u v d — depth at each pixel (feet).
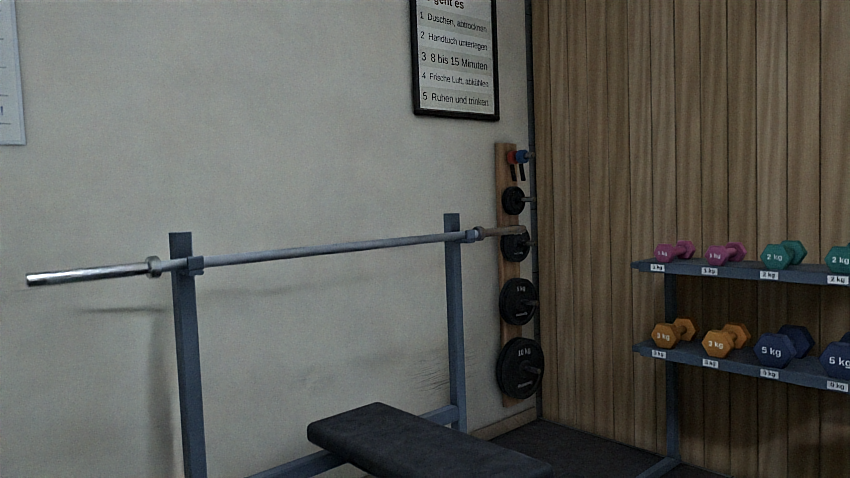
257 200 6.352
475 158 8.517
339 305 7.059
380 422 5.680
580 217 8.760
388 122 7.480
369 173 7.304
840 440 6.517
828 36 6.336
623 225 8.257
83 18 5.246
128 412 5.556
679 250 7.049
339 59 6.987
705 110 7.331
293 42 6.591
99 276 4.310
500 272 8.844
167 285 5.762
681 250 7.077
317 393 6.887
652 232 7.953
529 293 8.965
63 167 5.169
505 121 8.921
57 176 5.141
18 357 4.984
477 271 8.593
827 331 6.535
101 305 5.388
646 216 7.998
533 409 9.441
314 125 6.787
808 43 6.476
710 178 7.344
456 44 8.167
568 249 8.954
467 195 8.426
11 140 4.896
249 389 6.338
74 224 5.234
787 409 6.896
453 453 4.920
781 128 6.728
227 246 6.147
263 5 6.350
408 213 7.724
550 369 9.360
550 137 9.052
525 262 9.296
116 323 5.472
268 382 6.480
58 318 5.169
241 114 6.215
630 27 7.976
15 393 4.976
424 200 7.900
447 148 8.153
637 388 8.274
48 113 5.088
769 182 6.858
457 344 6.881
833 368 5.675
